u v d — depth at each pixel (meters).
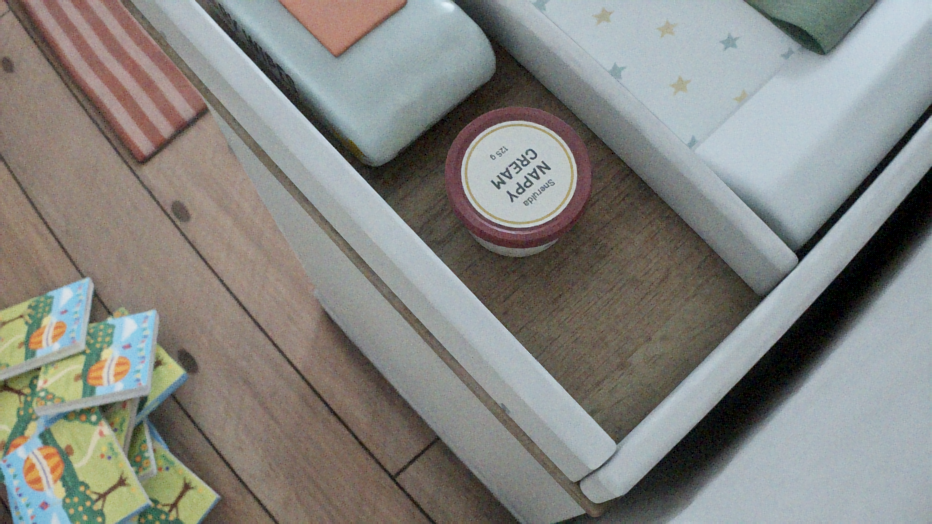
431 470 1.363
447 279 0.456
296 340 1.419
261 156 0.576
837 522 0.201
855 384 0.328
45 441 1.217
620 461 0.431
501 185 0.512
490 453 0.946
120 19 1.579
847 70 0.541
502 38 0.578
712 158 0.539
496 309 0.545
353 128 0.529
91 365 1.277
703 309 0.544
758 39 0.570
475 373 0.509
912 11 0.552
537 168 0.514
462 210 0.506
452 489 1.355
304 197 0.566
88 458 1.204
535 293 0.547
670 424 0.436
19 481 1.190
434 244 0.556
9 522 1.334
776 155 0.520
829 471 0.251
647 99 0.557
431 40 0.536
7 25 1.592
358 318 1.074
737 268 0.540
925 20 0.542
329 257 0.832
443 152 0.572
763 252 0.499
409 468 1.364
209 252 1.460
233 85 0.488
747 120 0.547
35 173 1.503
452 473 1.362
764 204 0.510
